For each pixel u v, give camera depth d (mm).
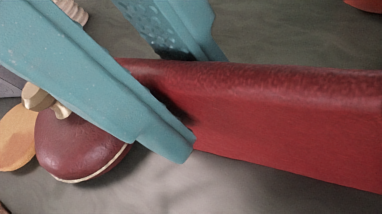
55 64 60
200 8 86
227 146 123
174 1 78
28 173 204
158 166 159
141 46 213
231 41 177
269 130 88
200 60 93
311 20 158
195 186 144
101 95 70
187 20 83
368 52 136
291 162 110
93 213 164
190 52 90
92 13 265
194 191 143
